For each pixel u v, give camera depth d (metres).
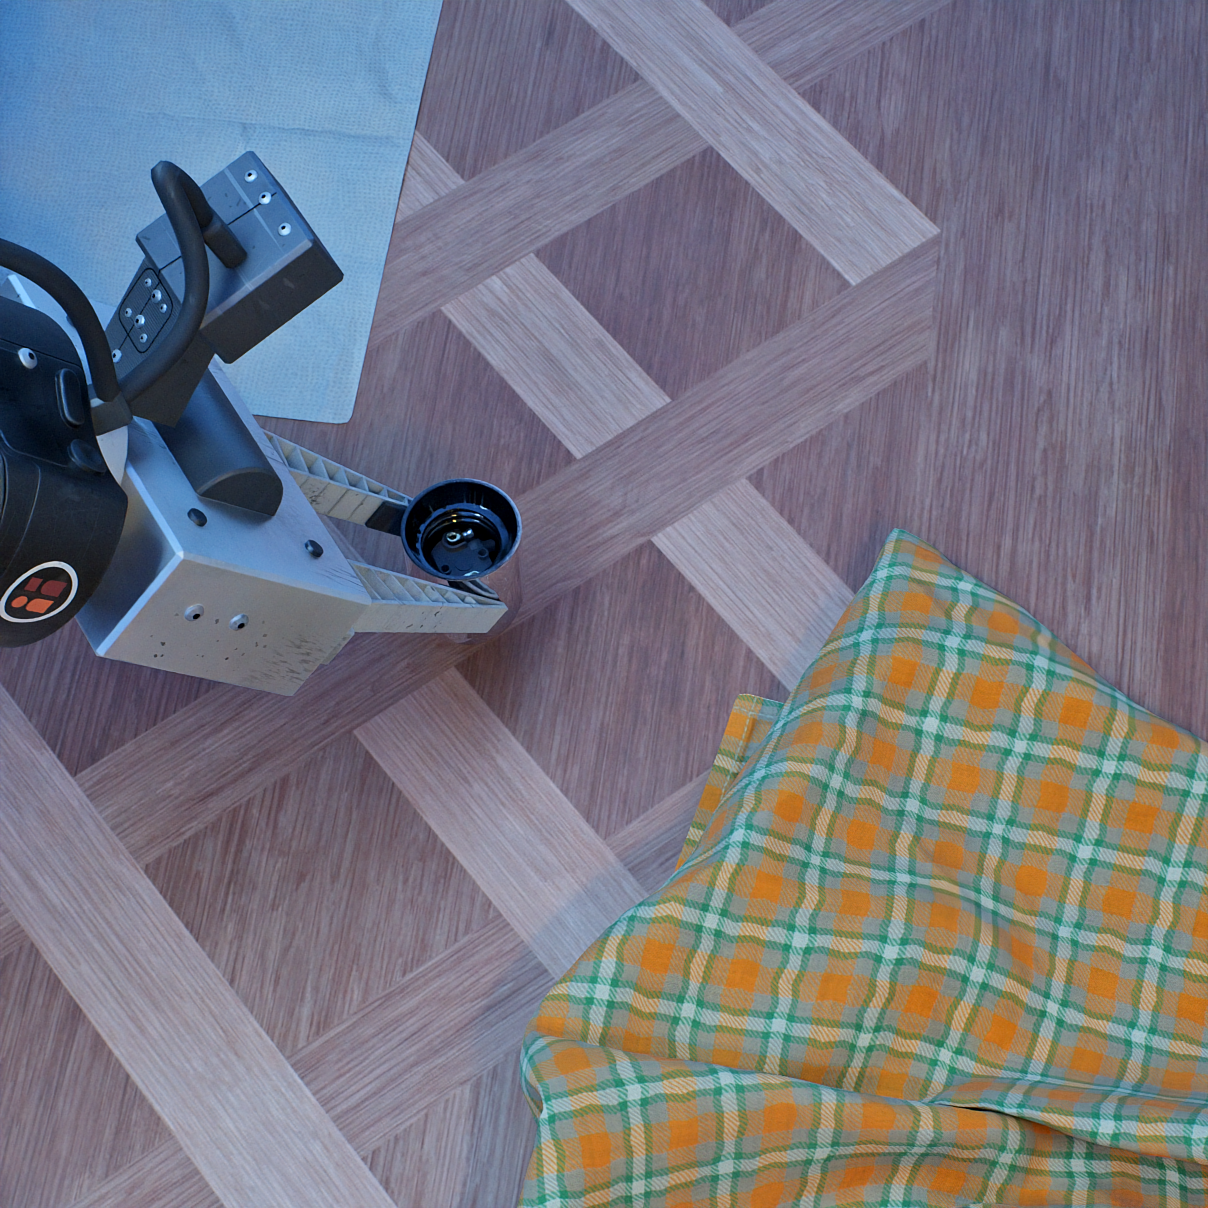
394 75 1.192
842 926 0.973
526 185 1.165
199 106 1.186
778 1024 0.964
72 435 0.835
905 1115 0.930
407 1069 0.978
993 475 1.094
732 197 1.161
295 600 0.891
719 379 1.117
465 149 1.175
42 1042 0.984
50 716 1.047
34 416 0.825
